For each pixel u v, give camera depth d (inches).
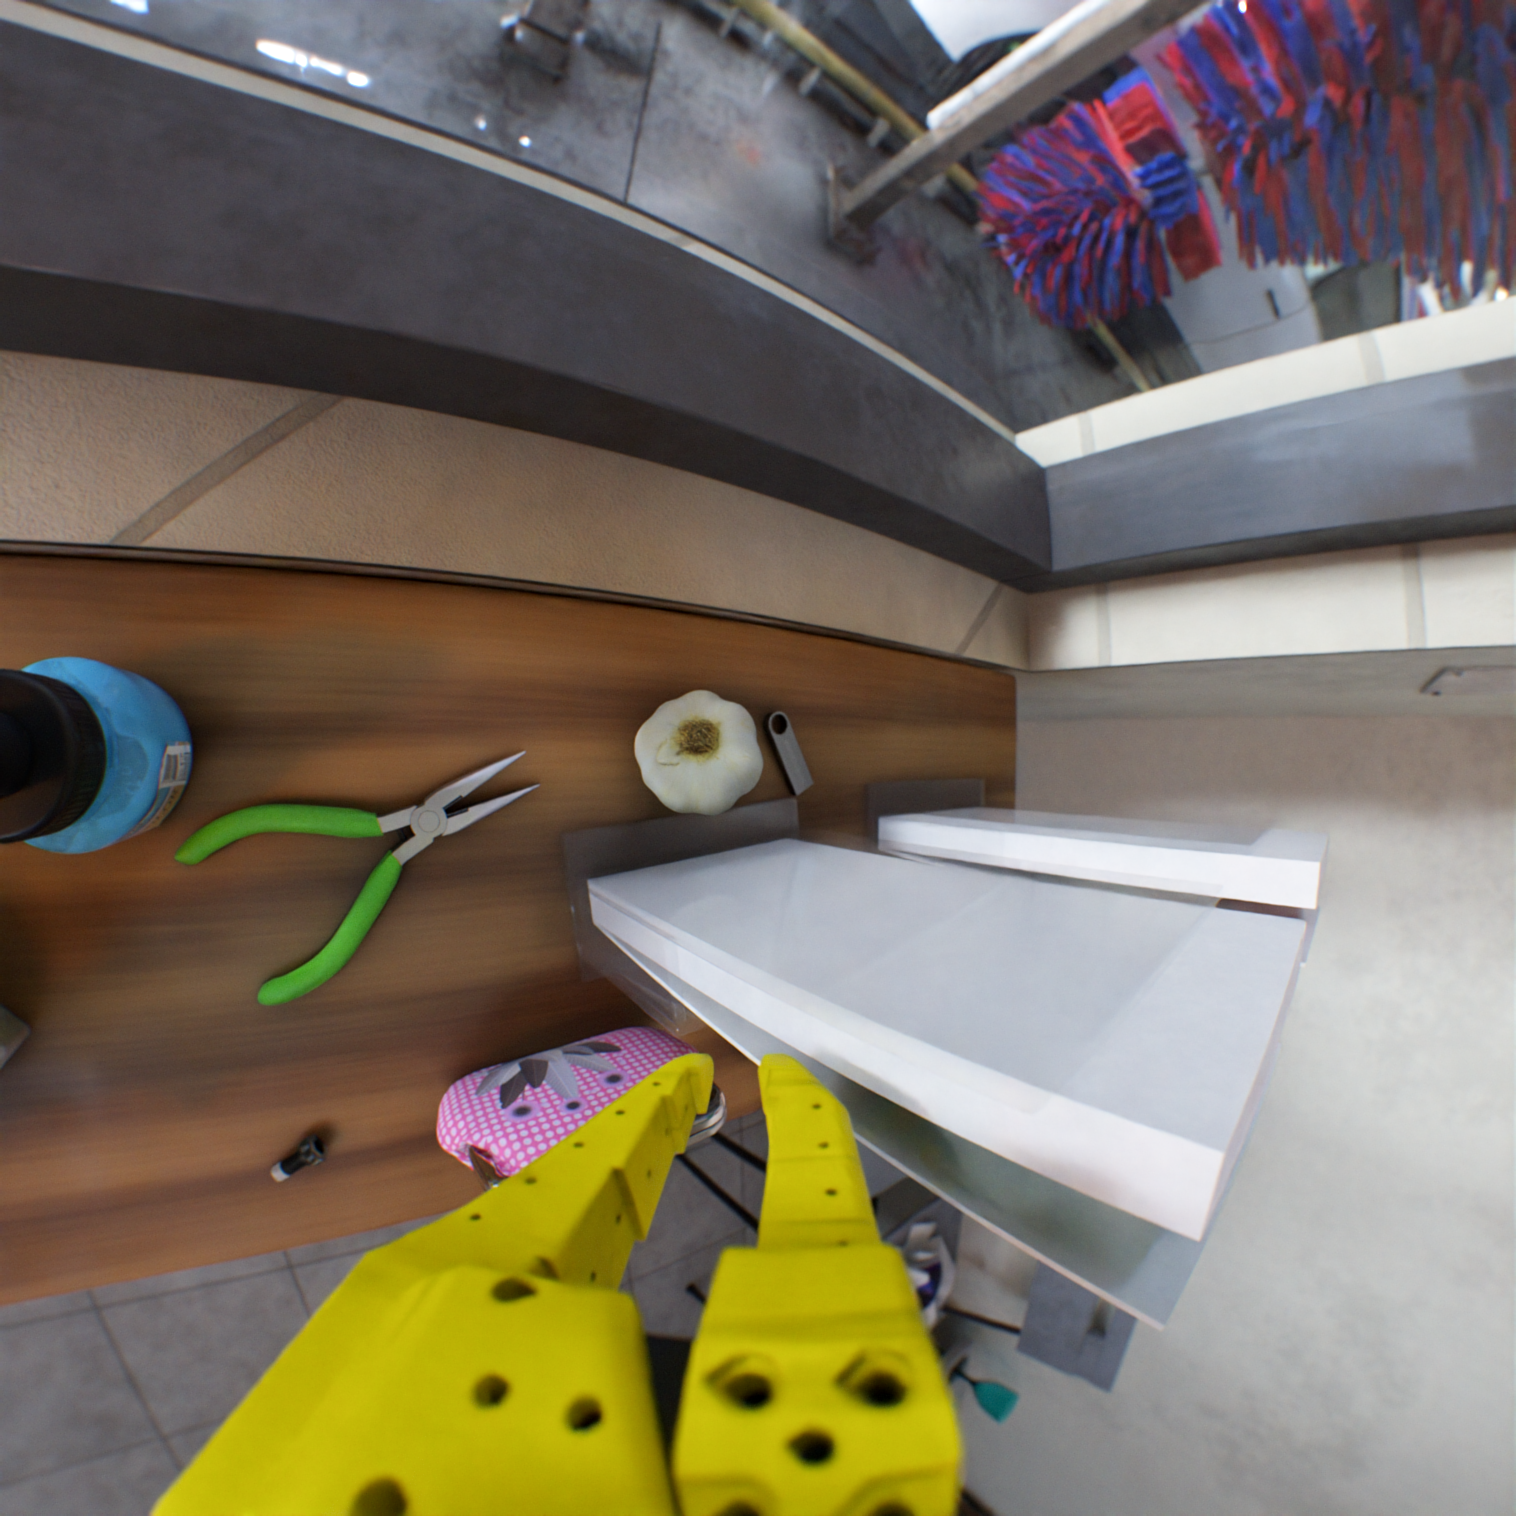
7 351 3.25
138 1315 17.51
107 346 3.76
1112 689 20.14
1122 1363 31.48
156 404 4.51
